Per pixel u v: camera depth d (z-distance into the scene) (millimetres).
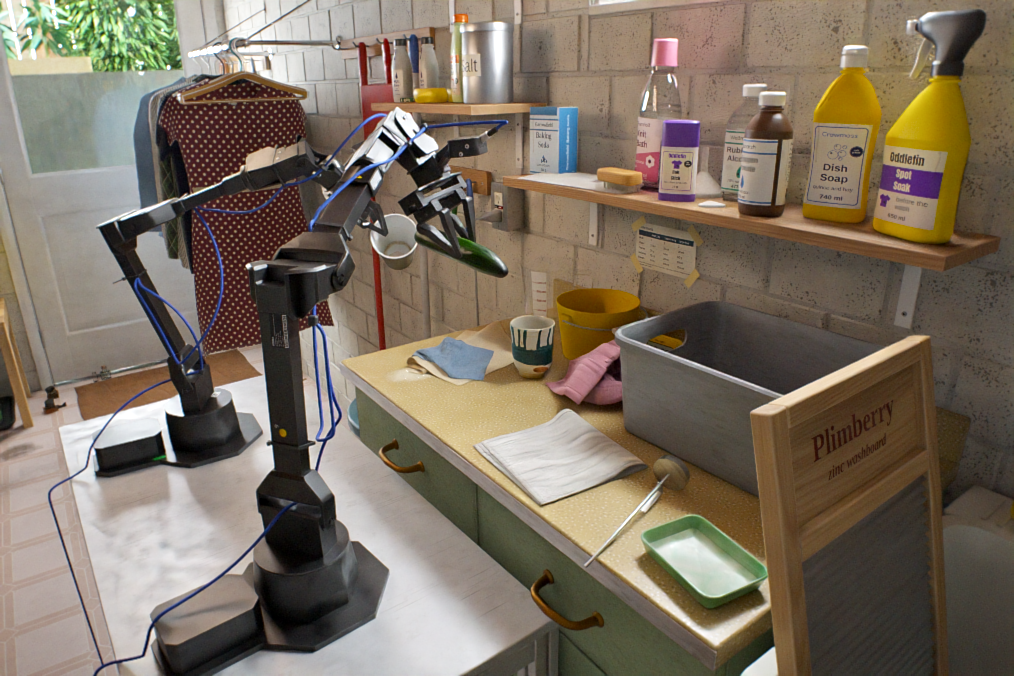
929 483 748
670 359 893
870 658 700
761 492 594
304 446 822
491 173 1728
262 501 864
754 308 1164
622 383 1002
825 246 855
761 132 913
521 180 1344
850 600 670
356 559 955
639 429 997
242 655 793
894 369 690
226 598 818
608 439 987
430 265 2093
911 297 937
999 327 857
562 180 1302
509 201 1605
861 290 1001
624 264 1402
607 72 1329
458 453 981
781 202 945
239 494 1125
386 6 1973
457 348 1305
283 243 2566
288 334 775
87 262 3257
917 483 740
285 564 836
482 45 1394
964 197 858
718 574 721
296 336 789
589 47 1352
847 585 660
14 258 3053
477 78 1420
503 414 1090
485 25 1377
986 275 857
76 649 1734
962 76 828
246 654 796
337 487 1144
